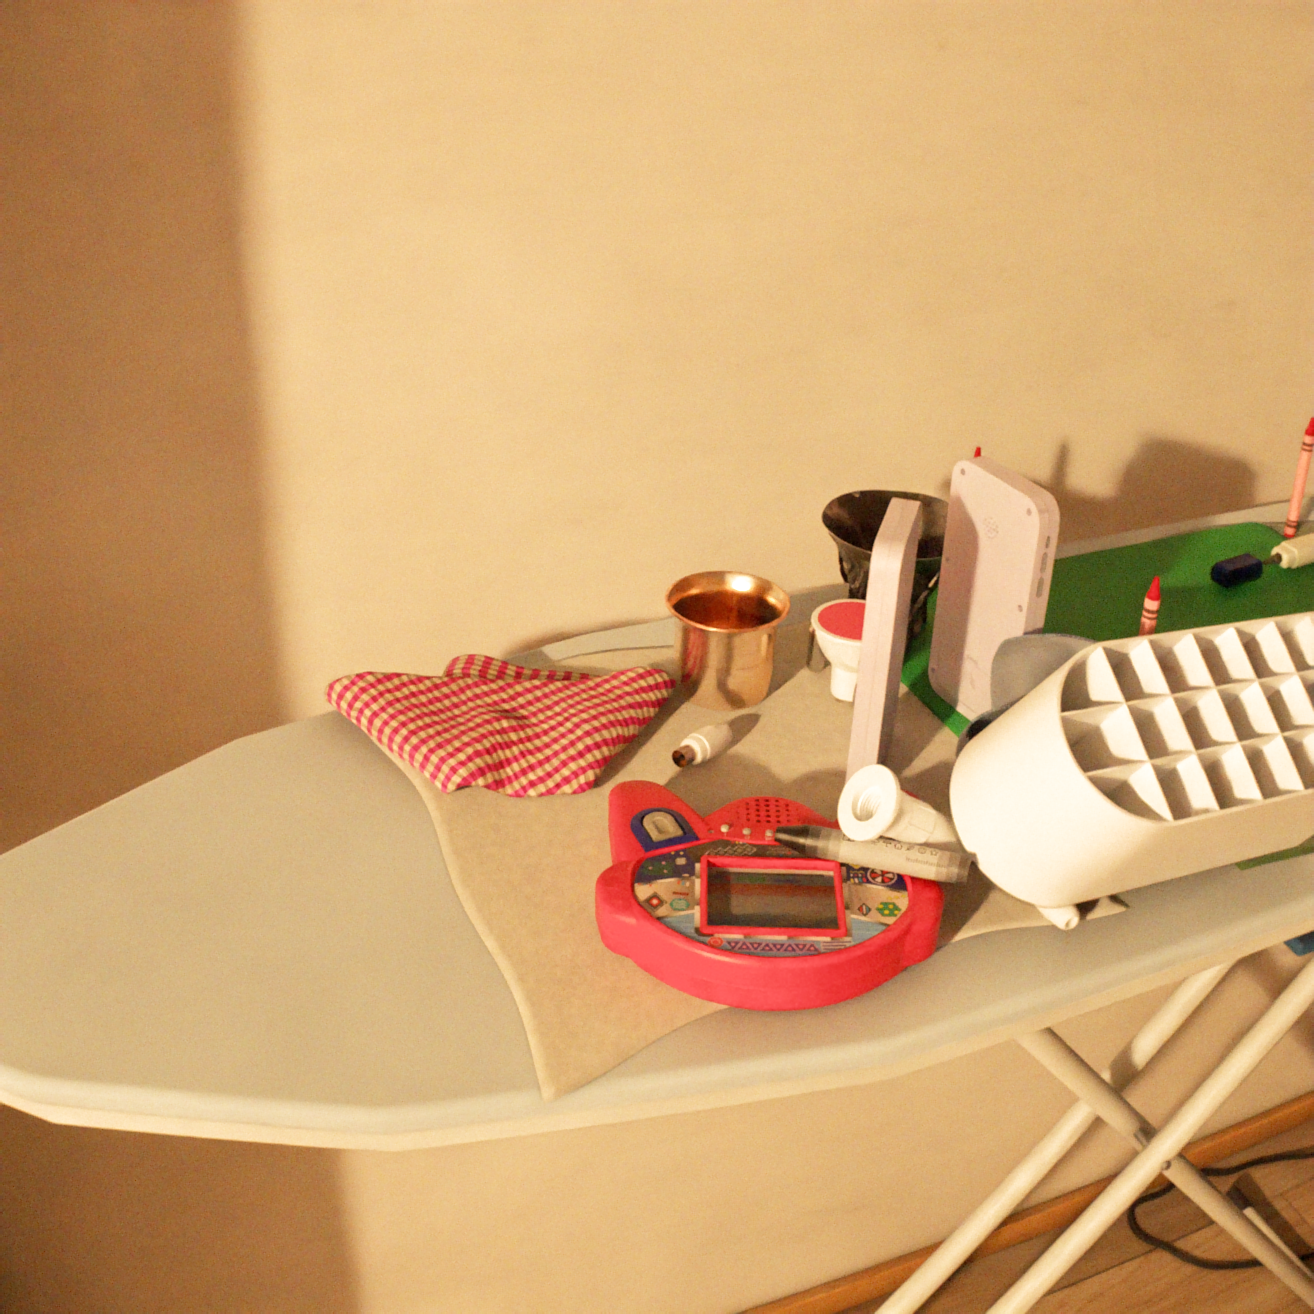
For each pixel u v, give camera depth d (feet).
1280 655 2.526
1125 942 2.529
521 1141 4.306
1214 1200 4.214
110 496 3.042
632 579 3.601
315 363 3.084
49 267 2.794
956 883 2.467
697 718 3.059
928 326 3.594
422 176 2.993
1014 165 3.483
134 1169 3.835
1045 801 2.328
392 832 2.739
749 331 3.424
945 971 2.471
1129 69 3.479
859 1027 2.363
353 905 2.573
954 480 2.929
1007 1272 5.394
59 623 3.117
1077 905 2.604
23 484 2.960
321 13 2.774
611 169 3.133
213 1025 2.324
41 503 2.991
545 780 2.832
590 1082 2.261
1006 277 3.614
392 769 2.896
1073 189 3.572
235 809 2.778
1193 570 3.598
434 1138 2.255
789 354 3.488
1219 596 3.496
